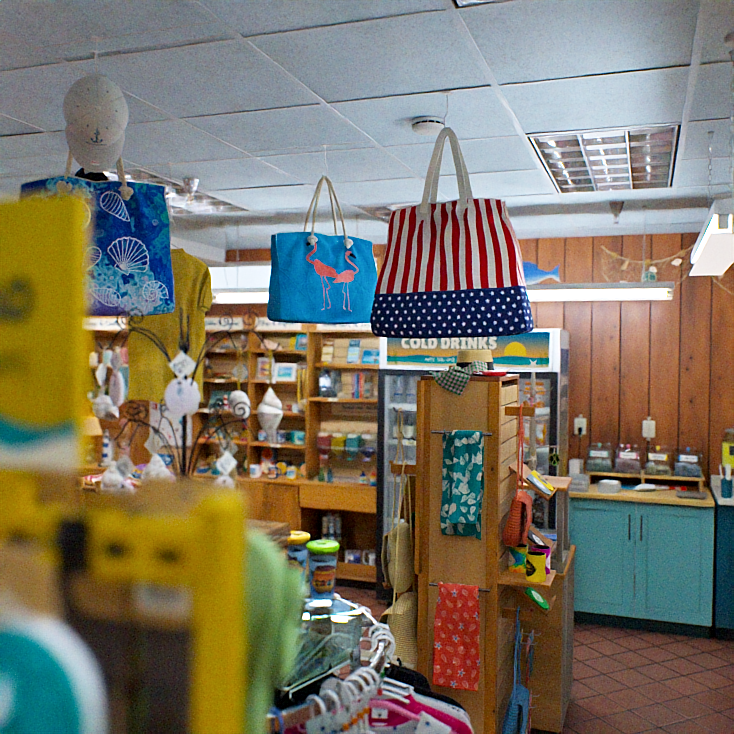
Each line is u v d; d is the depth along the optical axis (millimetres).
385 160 3618
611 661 4686
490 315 2543
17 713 445
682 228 5445
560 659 3622
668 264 5629
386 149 3416
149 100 2781
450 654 3035
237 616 524
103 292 2292
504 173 3851
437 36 2196
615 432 5764
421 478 3128
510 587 3389
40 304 564
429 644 3158
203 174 3963
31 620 448
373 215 5046
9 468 577
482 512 3079
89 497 640
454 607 3021
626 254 5723
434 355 5462
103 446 6888
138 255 2337
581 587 5307
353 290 3332
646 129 3213
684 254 5557
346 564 6057
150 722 608
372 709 1865
